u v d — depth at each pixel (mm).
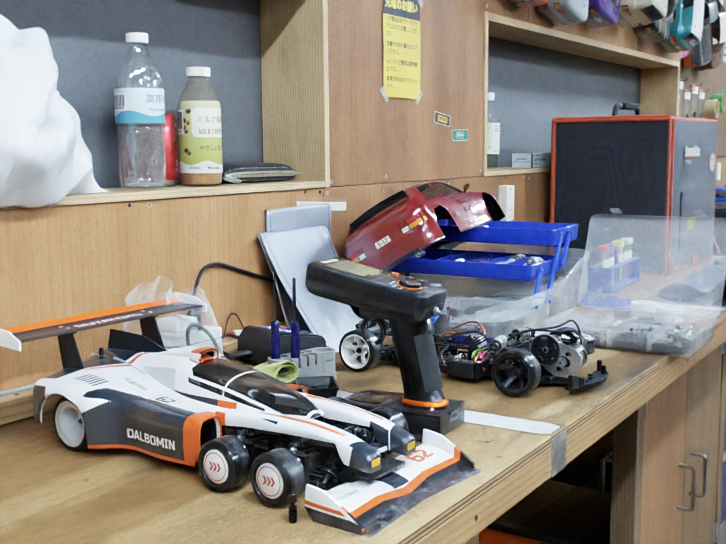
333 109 1745
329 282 1121
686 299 2021
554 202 2569
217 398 996
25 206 1179
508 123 2731
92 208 1284
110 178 1491
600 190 2485
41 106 1128
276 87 1768
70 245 1257
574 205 2533
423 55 2010
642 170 2417
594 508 2148
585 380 1290
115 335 1139
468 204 1813
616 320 1803
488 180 2319
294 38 1732
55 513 871
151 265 1384
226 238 1519
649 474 1739
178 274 1432
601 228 2496
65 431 1057
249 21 1746
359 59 1806
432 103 2057
